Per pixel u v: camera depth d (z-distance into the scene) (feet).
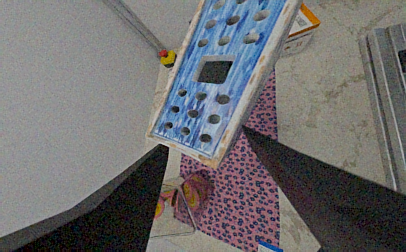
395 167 0.739
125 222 0.173
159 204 1.095
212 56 0.238
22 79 0.775
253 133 0.201
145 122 1.734
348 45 1.014
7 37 0.723
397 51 0.796
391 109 0.752
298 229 0.888
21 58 0.770
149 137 0.272
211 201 1.179
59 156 0.938
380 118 0.812
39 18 0.832
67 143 0.979
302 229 0.879
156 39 1.733
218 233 1.091
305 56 1.129
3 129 0.718
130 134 1.513
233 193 1.115
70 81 0.986
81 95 1.054
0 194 0.715
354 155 0.856
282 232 0.920
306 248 0.850
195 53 0.254
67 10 0.960
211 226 1.129
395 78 0.772
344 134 0.902
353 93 0.933
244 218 1.036
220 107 0.217
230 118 0.205
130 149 1.518
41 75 0.846
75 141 1.024
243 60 0.205
